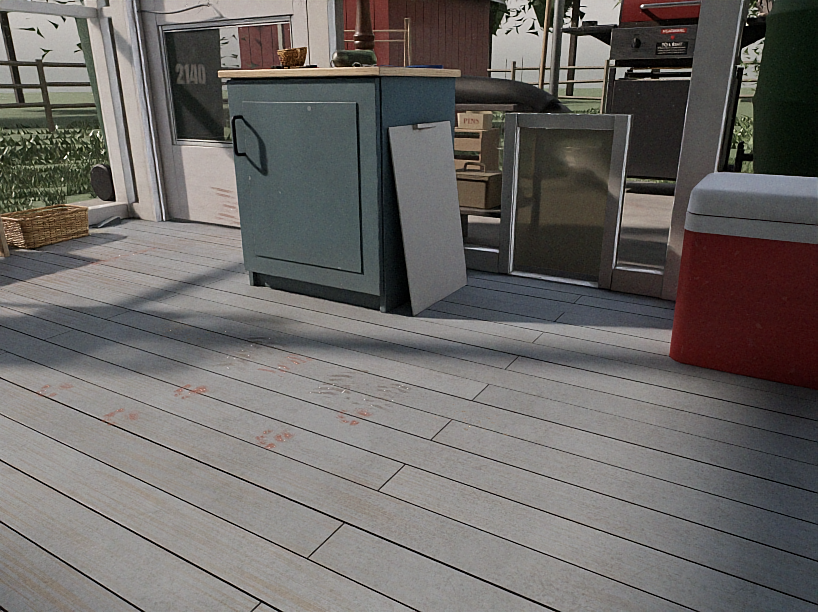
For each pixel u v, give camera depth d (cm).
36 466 100.8
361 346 146.4
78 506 91.1
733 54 151.2
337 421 113.6
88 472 99.1
